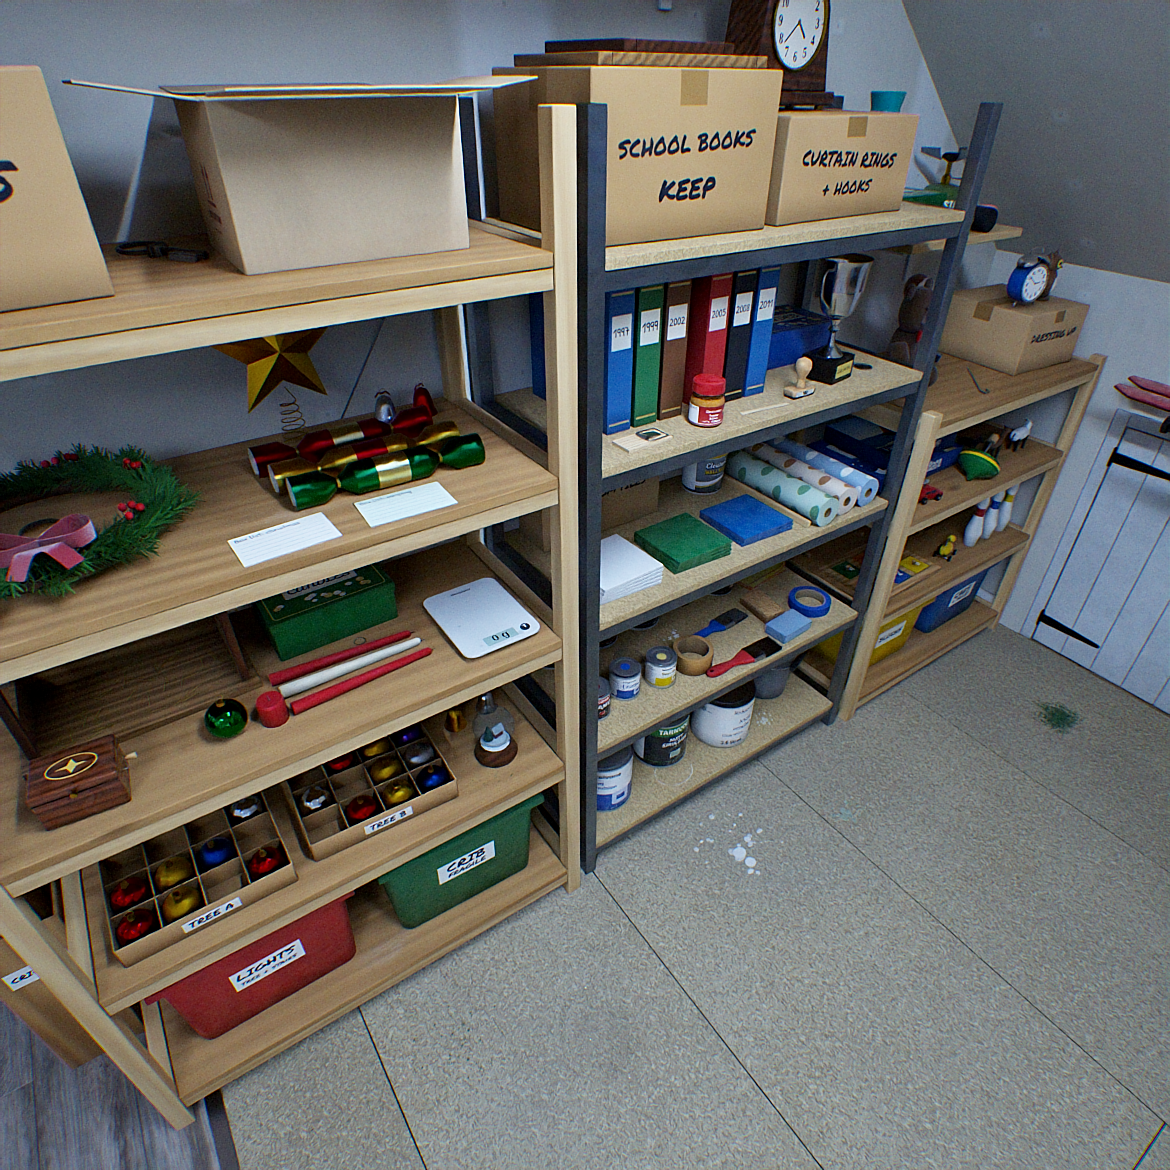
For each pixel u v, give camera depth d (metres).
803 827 1.913
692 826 1.915
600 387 1.091
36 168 0.654
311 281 0.791
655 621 1.895
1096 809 1.959
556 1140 1.340
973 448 2.150
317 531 0.970
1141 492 2.112
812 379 1.522
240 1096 1.391
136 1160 1.301
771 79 1.055
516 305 1.399
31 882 0.928
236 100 0.729
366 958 1.520
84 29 0.877
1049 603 2.455
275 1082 1.413
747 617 1.934
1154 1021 1.508
